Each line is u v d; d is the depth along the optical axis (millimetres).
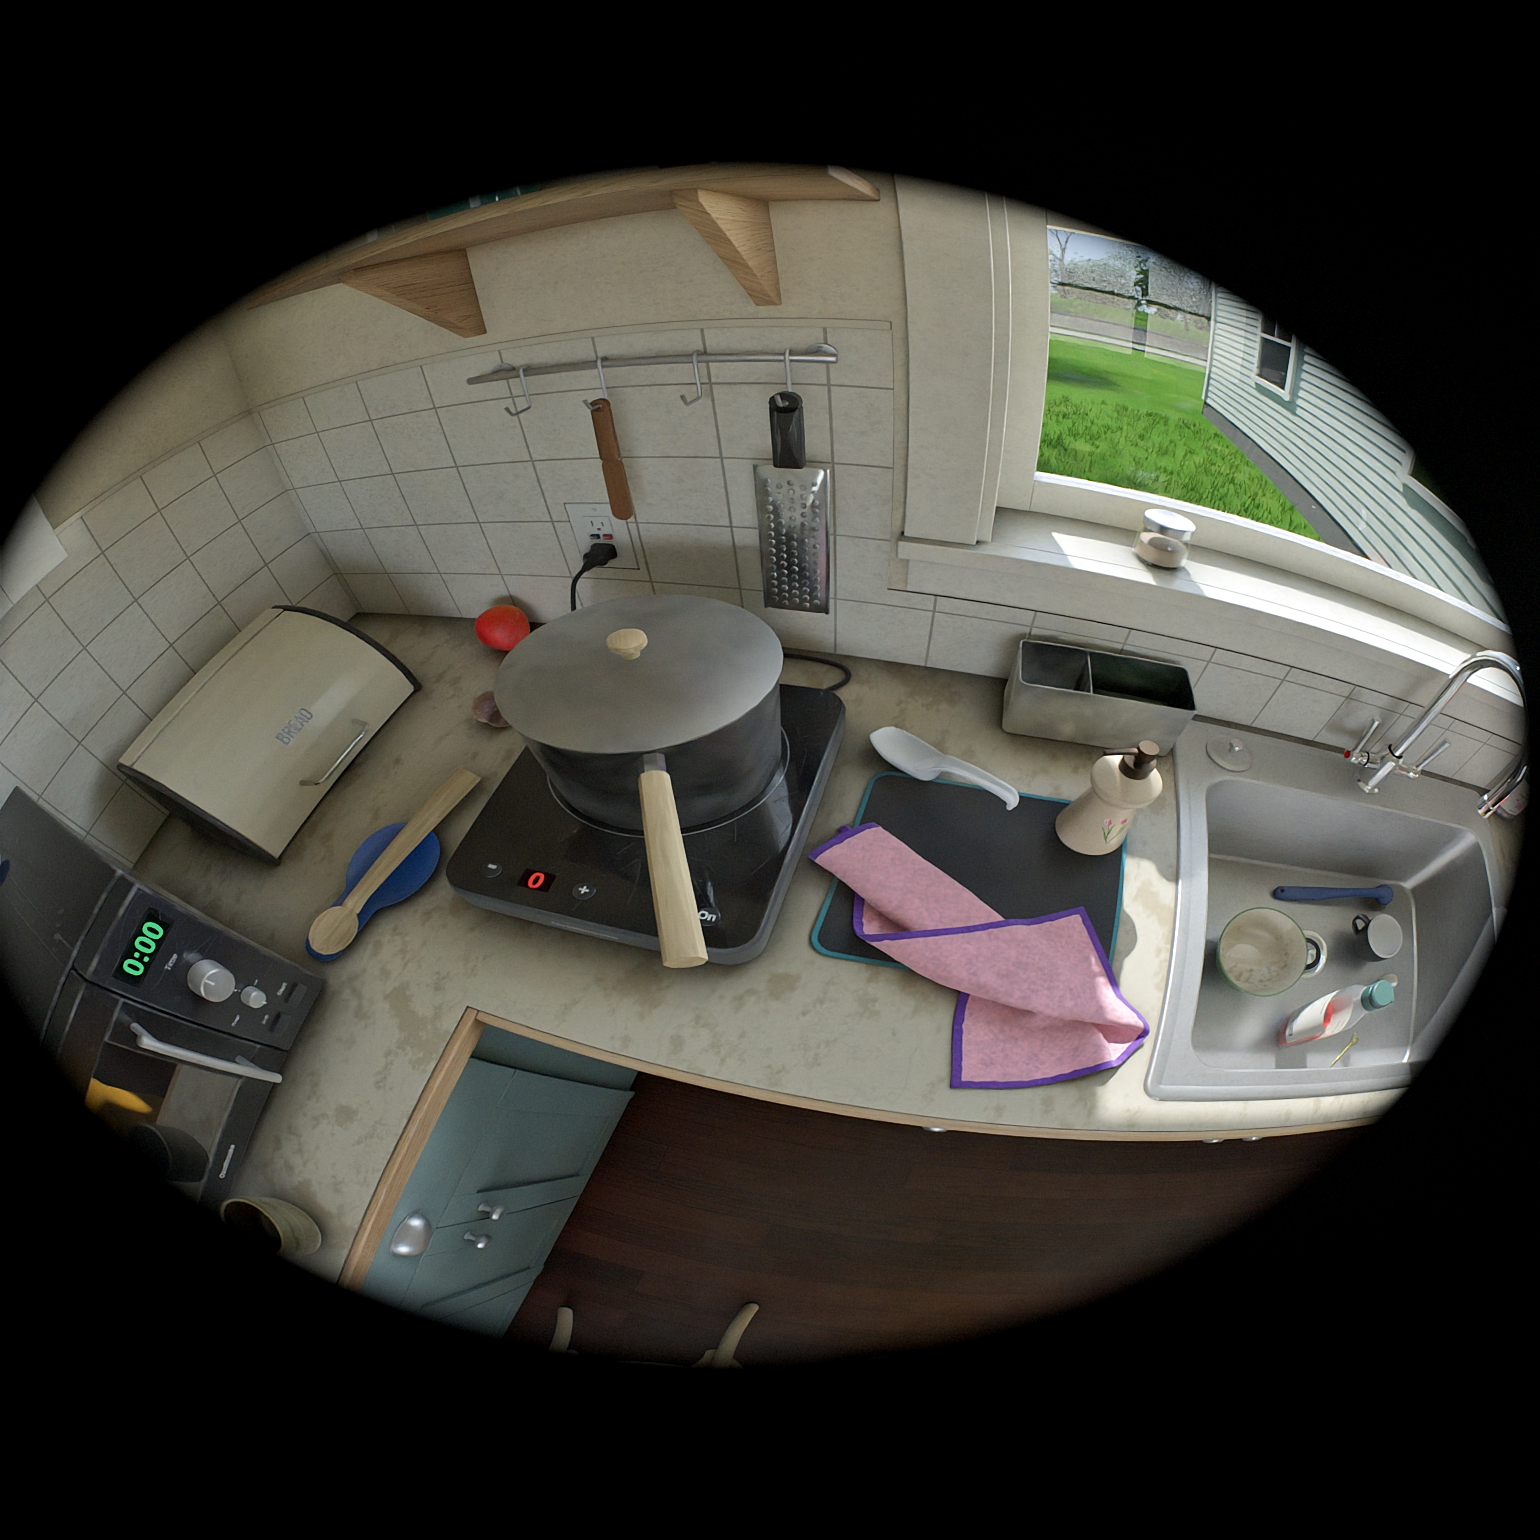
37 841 385
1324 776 657
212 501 669
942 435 524
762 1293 879
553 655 563
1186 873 597
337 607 1001
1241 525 586
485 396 596
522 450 666
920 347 439
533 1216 806
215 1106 406
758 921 550
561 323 493
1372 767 602
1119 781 533
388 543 867
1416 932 635
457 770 737
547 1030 550
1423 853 635
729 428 589
